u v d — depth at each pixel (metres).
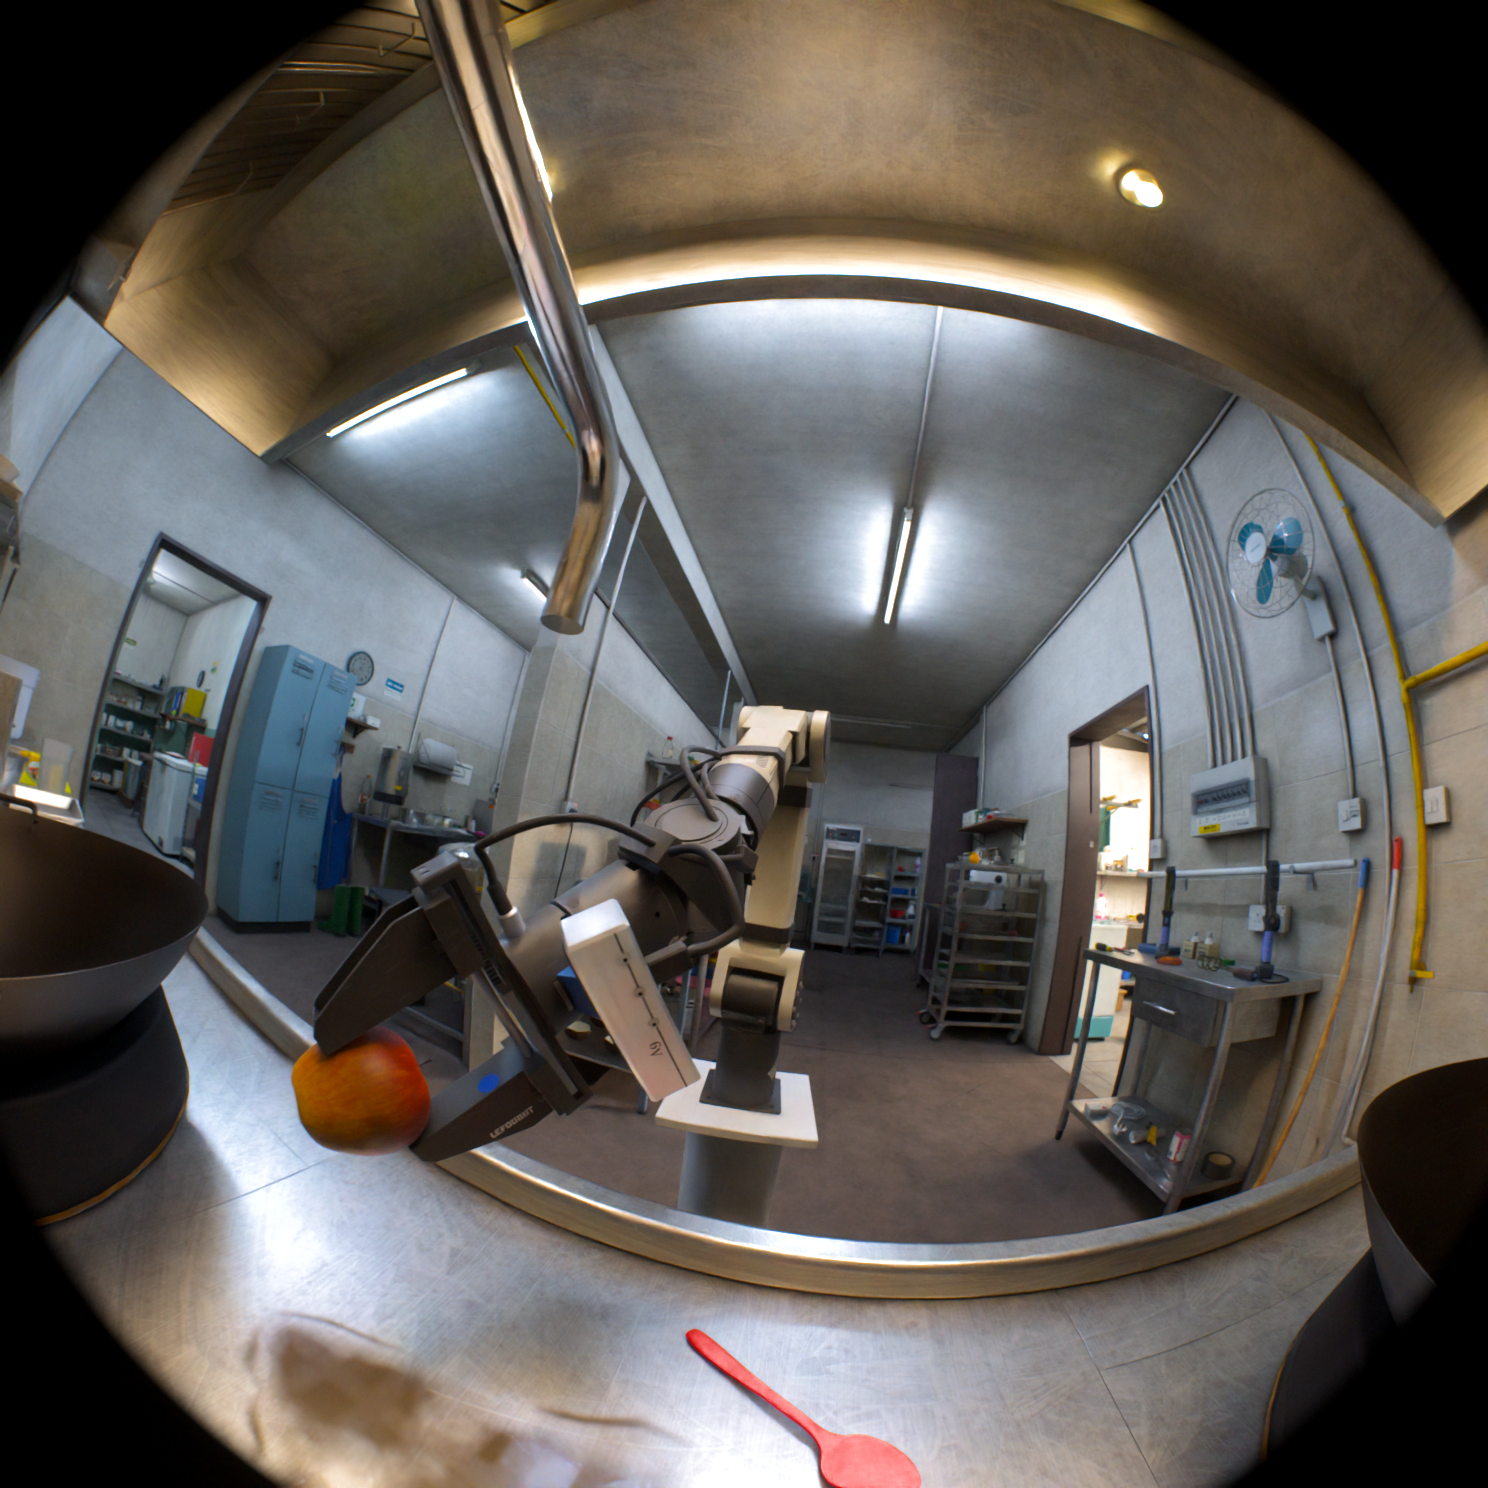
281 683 2.026
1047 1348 0.119
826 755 0.504
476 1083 0.183
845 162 0.496
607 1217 0.222
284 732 2.092
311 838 2.344
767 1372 0.130
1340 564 0.695
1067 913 2.628
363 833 3.175
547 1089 0.194
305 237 0.422
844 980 4.477
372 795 3.258
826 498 2.391
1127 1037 1.647
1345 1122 0.422
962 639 3.657
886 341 1.380
